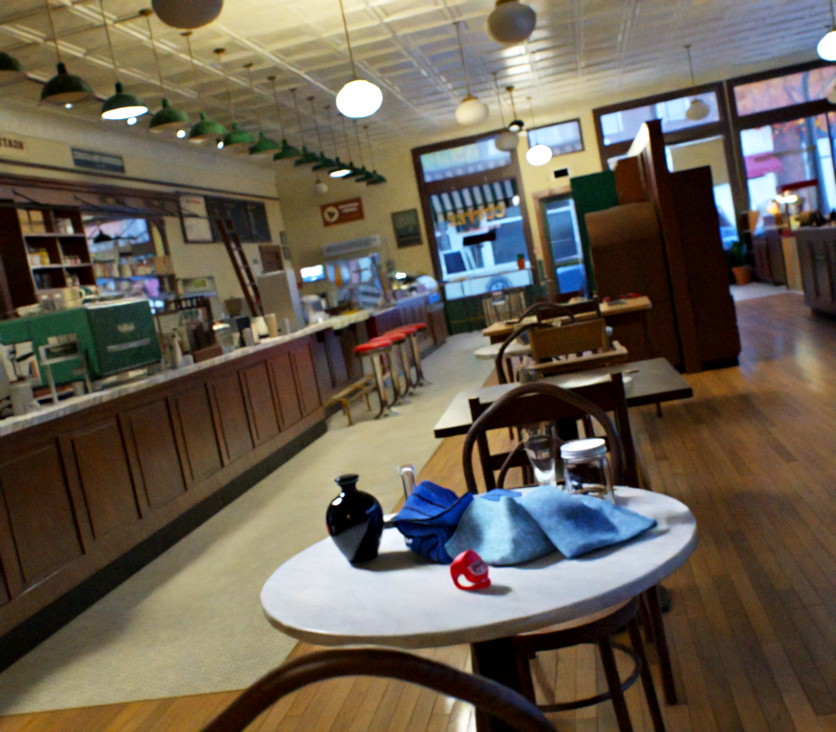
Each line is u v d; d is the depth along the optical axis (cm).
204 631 379.0
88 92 602.6
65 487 441.3
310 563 169.5
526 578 140.0
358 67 1078.0
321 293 1802.6
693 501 427.4
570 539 145.1
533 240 1726.2
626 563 138.2
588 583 133.1
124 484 492.3
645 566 135.4
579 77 1420.6
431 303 1773.1
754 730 230.0
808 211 984.6
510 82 1365.3
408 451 682.3
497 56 1169.9
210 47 885.1
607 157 1693.1
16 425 408.6
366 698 289.3
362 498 162.9
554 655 294.0
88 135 1116.4
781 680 251.6
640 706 252.2
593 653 290.1
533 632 195.5
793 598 302.2
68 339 508.1
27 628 396.2
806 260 995.3
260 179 1709.3
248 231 1593.6
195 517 565.7
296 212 1793.8
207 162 1469.2
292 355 790.4
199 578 456.9
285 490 627.7
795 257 1313.6
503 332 637.4
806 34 1437.3
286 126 1367.9
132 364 542.5
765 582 319.4
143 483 513.1
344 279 1157.8
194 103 1109.3
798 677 251.5
